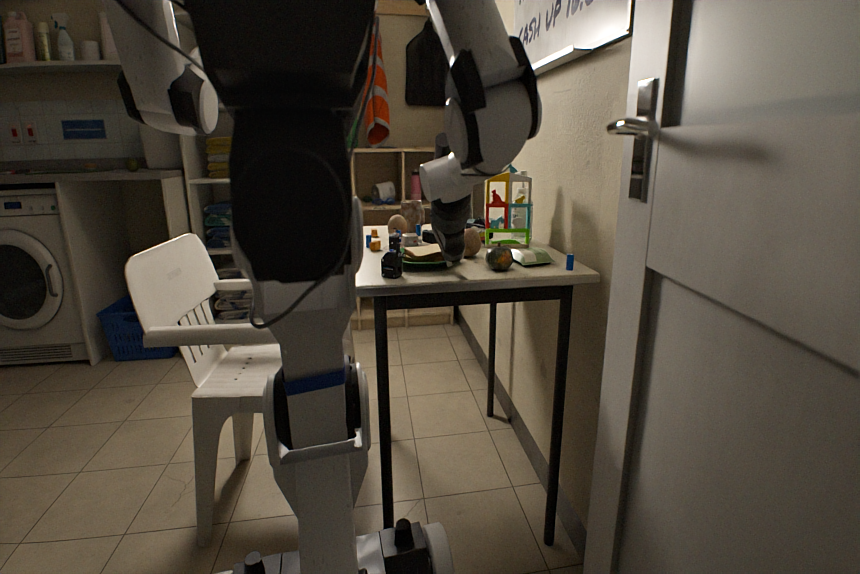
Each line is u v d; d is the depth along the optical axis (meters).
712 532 0.531
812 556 0.393
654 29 0.612
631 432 0.719
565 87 1.255
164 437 1.813
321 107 0.546
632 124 0.562
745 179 0.452
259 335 1.126
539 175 1.476
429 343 2.711
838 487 0.368
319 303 0.691
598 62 1.070
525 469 1.640
